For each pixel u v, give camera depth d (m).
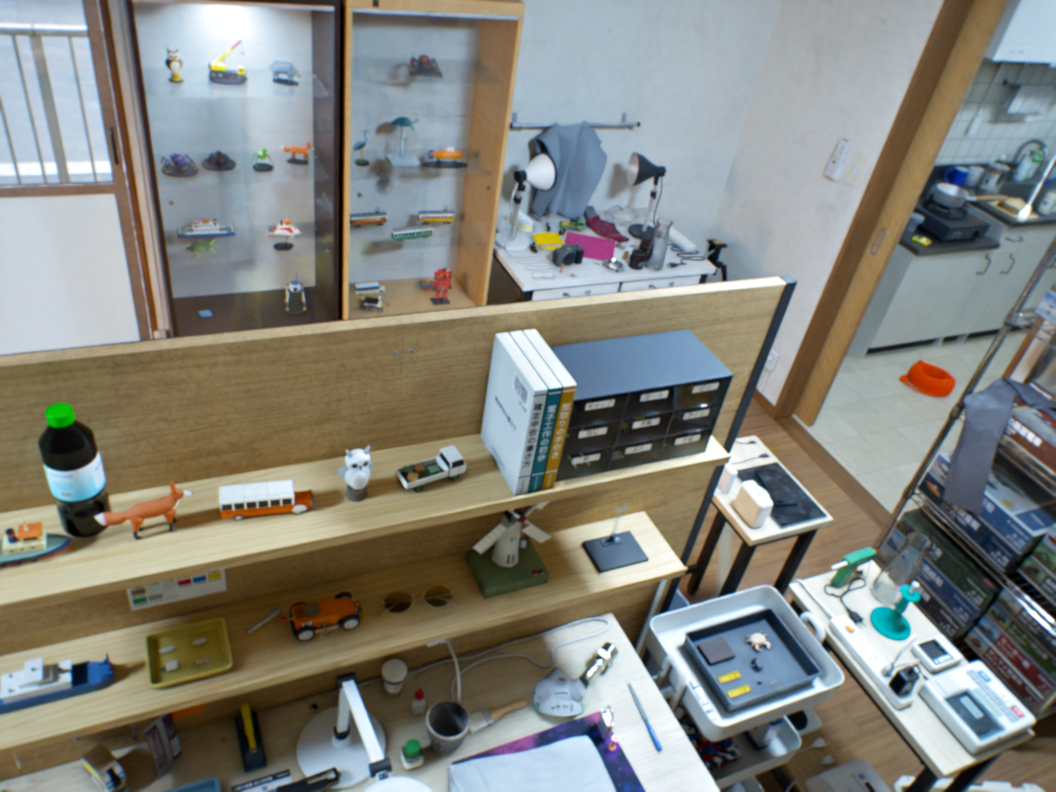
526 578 1.532
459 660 1.796
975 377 2.568
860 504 3.534
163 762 1.492
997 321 4.789
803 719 2.420
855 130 3.259
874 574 2.189
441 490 1.286
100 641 1.331
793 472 3.644
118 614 1.332
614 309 1.354
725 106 3.733
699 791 1.639
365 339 1.193
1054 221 4.366
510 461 1.291
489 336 1.283
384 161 3.223
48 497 1.143
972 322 4.688
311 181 3.154
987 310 4.673
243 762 1.544
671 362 1.354
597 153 3.483
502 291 3.877
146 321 3.350
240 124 2.921
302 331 1.150
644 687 1.811
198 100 2.817
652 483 1.704
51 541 1.083
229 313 3.191
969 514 2.676
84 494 1.063
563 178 3.495
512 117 3.343
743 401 1.652
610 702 1.770
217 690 1.287
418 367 1.264
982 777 2.577
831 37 3.298
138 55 2.375
